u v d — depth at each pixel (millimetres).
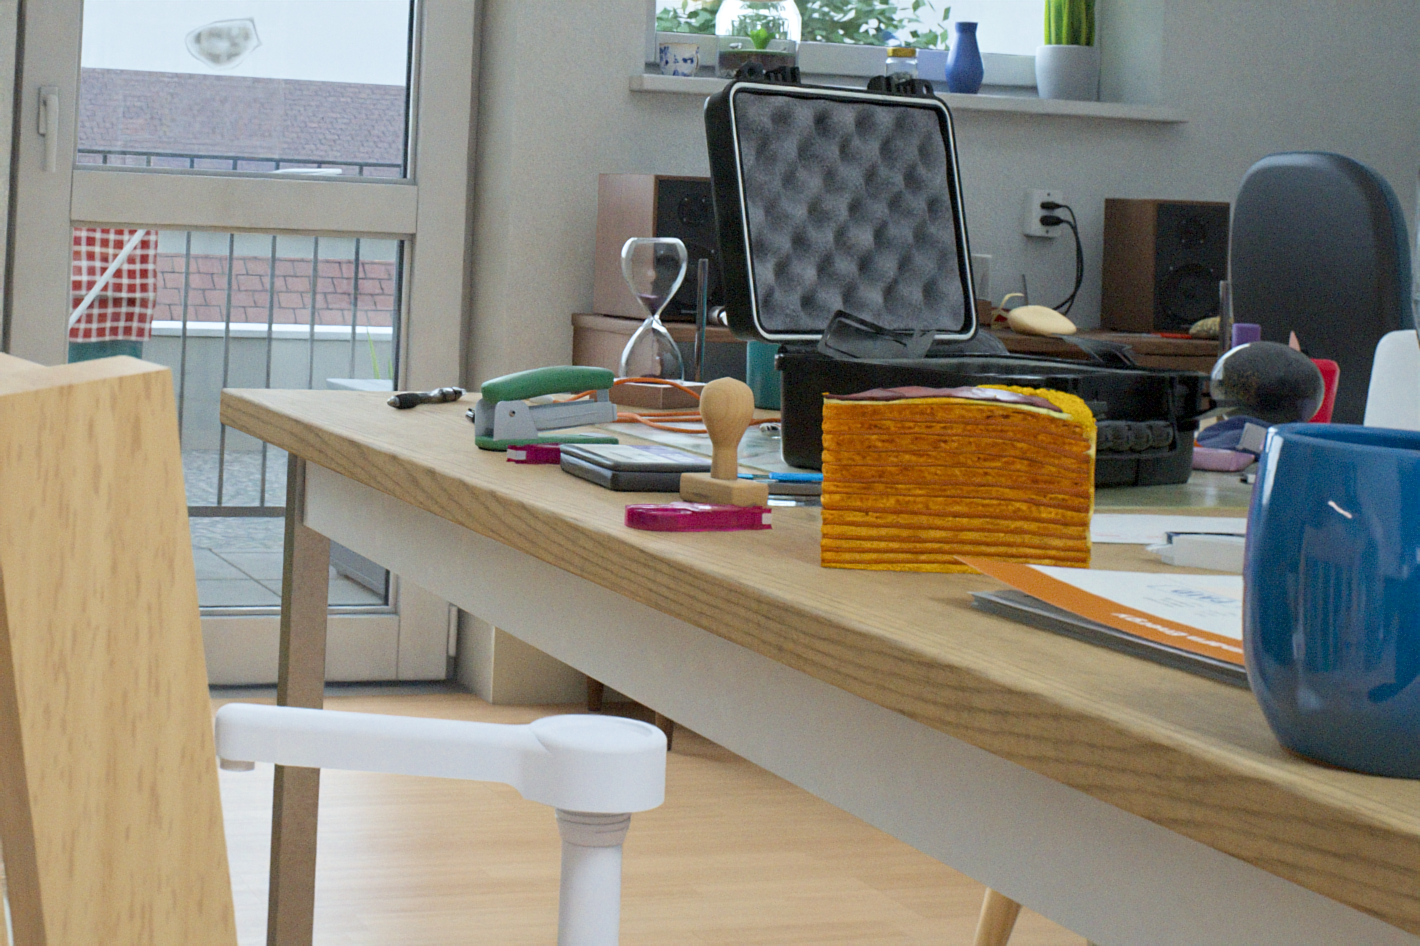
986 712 815
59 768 392
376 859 3238
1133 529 1218
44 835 391
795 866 3292
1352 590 673
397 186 4399
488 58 4469
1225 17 4772
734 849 3367
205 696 401
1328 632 677
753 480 1284
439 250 4421
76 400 393
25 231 4196
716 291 4118
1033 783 876
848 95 1570
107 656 395
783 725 1065
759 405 1910
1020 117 4632
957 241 1612
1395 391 3116
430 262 4416
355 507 1703
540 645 1349
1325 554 679
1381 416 3126
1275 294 3771
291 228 4340
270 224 4327
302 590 1835
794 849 3381
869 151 1575
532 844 3348
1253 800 680
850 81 4753
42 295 4203
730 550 1087
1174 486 1434
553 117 4346
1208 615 903
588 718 721
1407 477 672
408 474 1428
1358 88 4864
